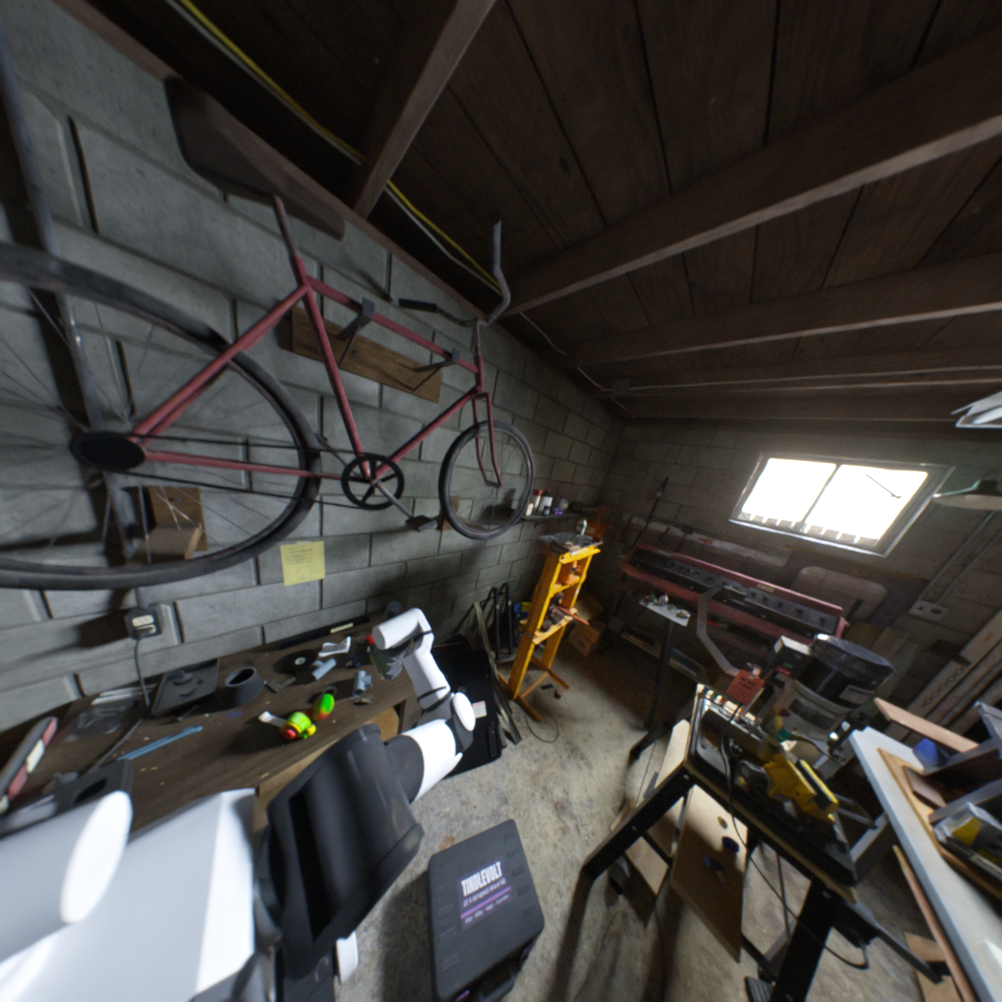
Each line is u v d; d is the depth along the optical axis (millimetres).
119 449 411
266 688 852
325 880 237
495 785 1288
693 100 501
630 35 443
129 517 675
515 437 1145
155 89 505
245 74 595
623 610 2818
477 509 1597
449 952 784
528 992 798
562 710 1767
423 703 554
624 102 522
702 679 2043
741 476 2070
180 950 178
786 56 433
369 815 261
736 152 562
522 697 1798
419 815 1132
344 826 253
